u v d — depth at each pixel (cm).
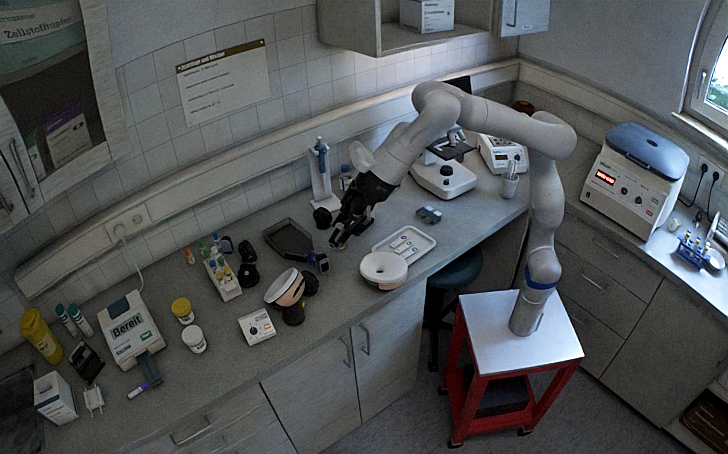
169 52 99.6
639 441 155.0
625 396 164.8
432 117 70.5
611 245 145.5
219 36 107.3
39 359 96.2
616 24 146.6
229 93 120.4
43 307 103.9
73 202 100.3
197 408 93.1
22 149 55.8
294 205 154.5
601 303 160.5
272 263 132.0
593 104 176.1
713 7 111.4
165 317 115.1
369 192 79.9
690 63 128.9
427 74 170.9
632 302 146.0
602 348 168.8
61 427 79.6
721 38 113.0
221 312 117.0
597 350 171.9
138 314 105.3
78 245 103.0
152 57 96.7
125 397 92.7
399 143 75.2
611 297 154.7
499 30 133.8
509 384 158.6
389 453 168.7
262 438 124.5
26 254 91.8
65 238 100.2
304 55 130.2
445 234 140.4
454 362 168.4
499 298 143.1
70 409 80.5
